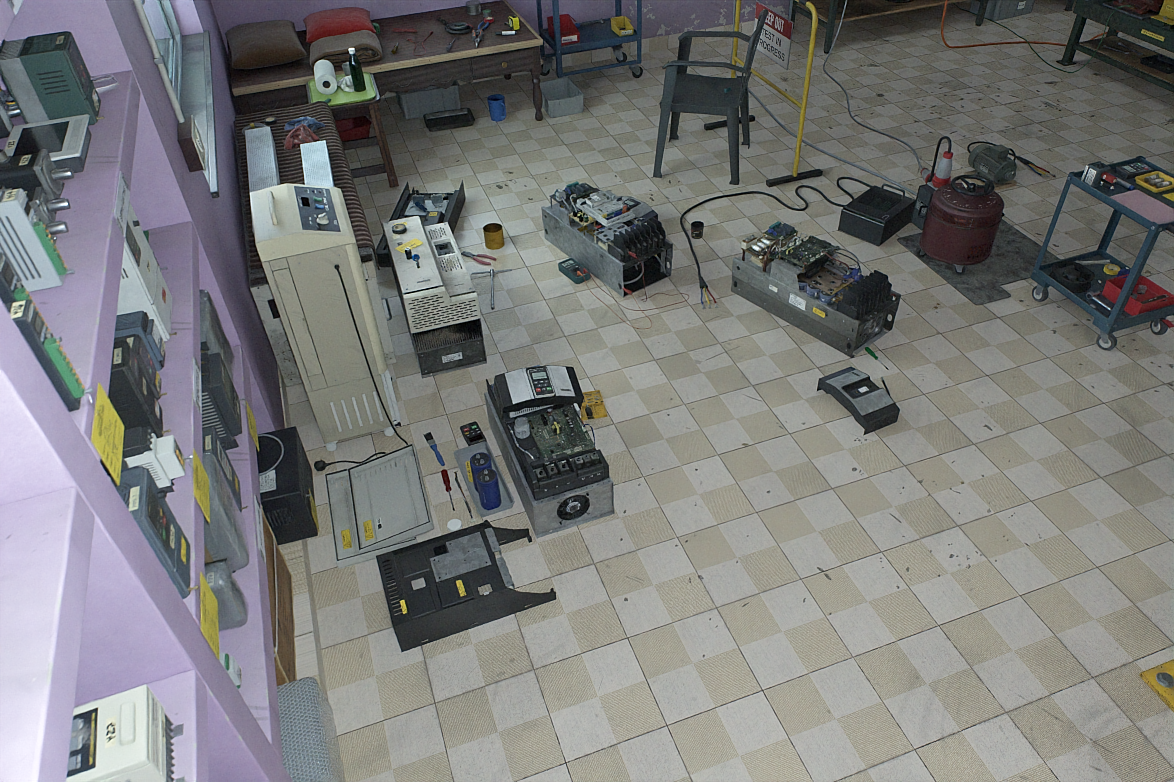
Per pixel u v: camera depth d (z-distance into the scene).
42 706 0.838
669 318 3.865
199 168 2.614
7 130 1.837
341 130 5.496
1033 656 2.540
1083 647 2.556
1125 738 2.345
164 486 1.614
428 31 5.338
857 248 4.237
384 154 4.763
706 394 3.470
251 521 2.163
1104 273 3.762
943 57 6.040
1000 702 2.436
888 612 2.672
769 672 2.535
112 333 1.382
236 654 1.876
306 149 3.874
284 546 2.838
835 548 2.866
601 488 2.921
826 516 2.970
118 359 1.630
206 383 2.207
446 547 2.782
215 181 2.998
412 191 4.674
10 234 1.314
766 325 3.798
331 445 3.285
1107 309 3.548
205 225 2.643
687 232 4.413
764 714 2.437
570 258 4.205
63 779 0.834
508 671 2.571
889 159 4.925
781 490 3.068
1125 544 2.831
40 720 0.827
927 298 3.901
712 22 6.372
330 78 4.580
